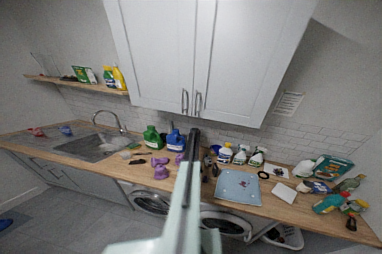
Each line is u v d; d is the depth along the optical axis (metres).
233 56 0.518
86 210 1.265
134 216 1.275
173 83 0.641
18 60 0.985
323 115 0.867
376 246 0.639
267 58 0.498
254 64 0.519
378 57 0.644
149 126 1.003
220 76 0.574
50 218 1.163
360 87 0.732
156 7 0.476
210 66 0.558
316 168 1.005
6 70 0.952
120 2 0.490
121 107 1.200
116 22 0.527
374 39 0.610
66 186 1.278
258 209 0.725
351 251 0.769
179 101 0.695
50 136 1.090
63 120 1.346
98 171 0.816
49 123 1.256
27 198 1.273
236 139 1.140
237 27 0.462
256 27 0.451
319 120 0.892
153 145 1.078
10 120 1.039
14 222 1.098
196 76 0.589
